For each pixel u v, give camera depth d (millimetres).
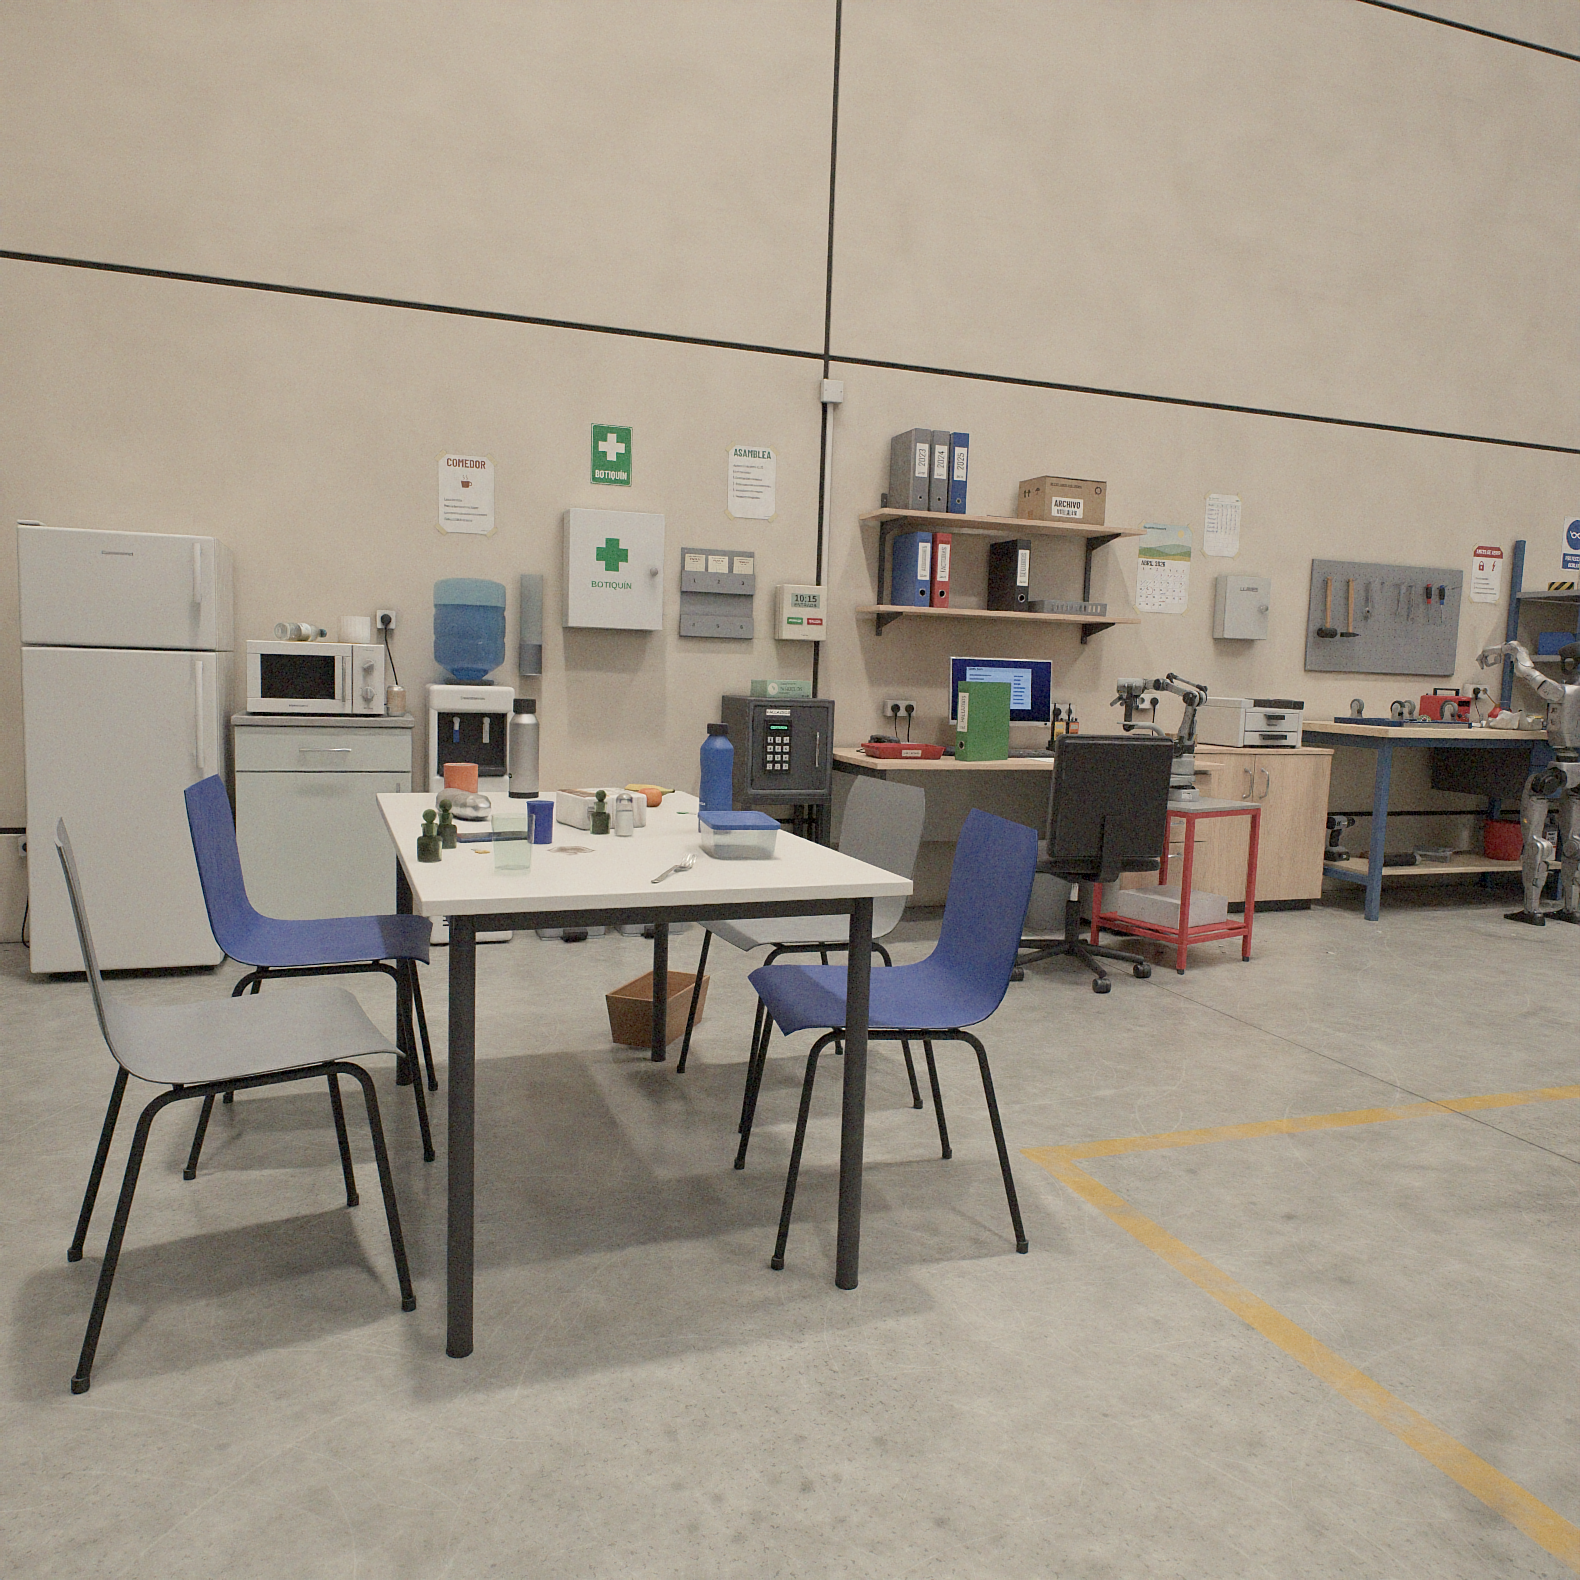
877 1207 2455
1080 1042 3601
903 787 3080
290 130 4372
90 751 3806
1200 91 5599
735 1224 2360
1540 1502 1630
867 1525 1544
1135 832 4132
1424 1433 1772
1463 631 6484
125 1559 1445
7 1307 1981
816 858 2236
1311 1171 2708
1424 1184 2658
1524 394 6449
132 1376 1806
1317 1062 3487
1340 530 6138
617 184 4773
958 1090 3155
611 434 4868
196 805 2521
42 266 4164
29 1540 1470
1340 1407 1829
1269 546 6003
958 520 5158
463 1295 1872
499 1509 1550
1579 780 5590
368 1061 3226
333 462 4537
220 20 4262
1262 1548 1526
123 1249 2183
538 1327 1974
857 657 5330
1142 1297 2134
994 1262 2242
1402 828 6489
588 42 4680
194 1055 1939
